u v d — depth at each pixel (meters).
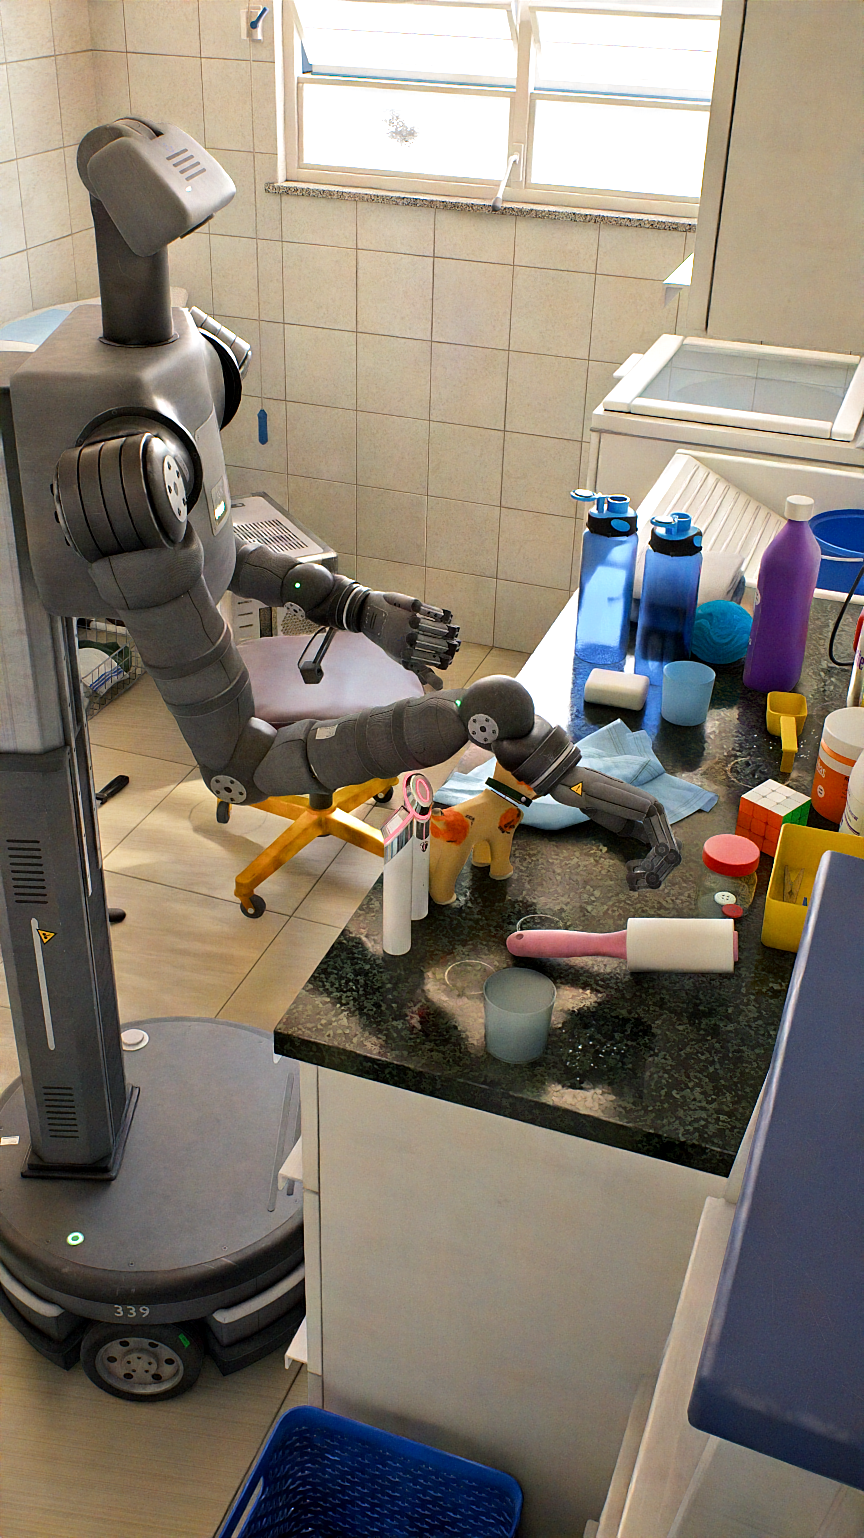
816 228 1.208
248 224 3.715
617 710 1.910
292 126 3.602
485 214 3.500
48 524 1.465
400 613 1.825
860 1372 0.645
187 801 3.342
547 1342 1.441
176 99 3.623
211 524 1.550
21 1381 2.045
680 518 1.898
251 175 3.651
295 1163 1.495
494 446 3.775
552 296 3.539
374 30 3.443
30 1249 1.912
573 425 3.675
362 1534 1.633
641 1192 1.301
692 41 3.213
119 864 3.122
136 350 1.469
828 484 2.766
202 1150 2.067
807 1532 0.662
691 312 1.277
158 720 3.661
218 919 2.967
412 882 1.486
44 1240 1.924
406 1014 1.385
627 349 3.538
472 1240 1.407
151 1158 2.052
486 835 1.537
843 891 0.952
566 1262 1.377
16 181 3.461
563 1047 1.351
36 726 1.676
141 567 1.354
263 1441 1.977
